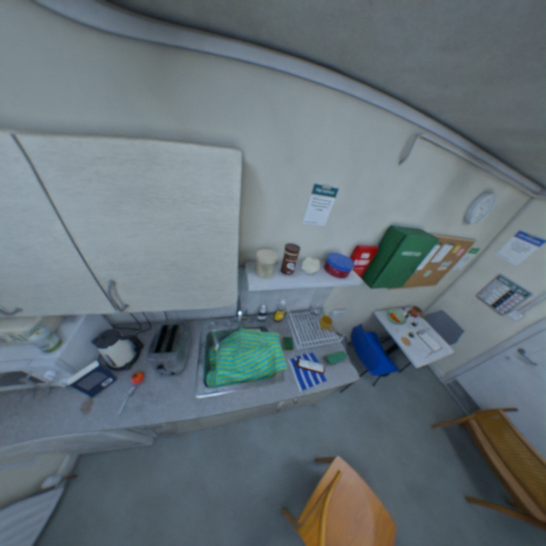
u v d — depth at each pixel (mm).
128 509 897
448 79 383
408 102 598
